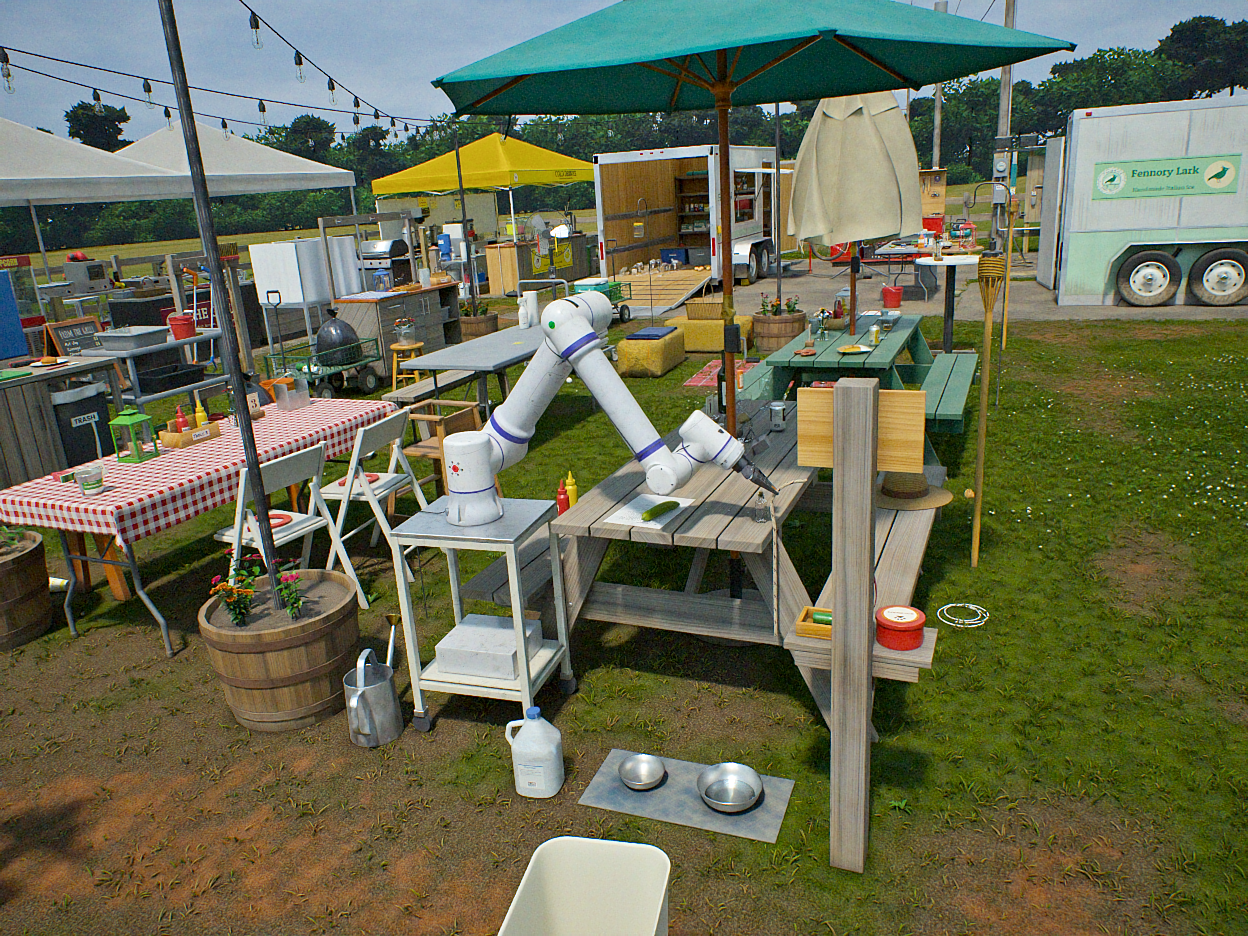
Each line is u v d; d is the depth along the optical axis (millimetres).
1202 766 2816
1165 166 10796
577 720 3283
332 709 3410
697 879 2497
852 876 2471
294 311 13254
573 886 1980
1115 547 4420
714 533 2873
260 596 3563
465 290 15305
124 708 3568
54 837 2845
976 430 6467
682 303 14342
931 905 2350
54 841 2826
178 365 7366
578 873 1968
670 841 2648
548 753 2825
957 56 3323
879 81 3917
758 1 2593
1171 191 10846
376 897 2510
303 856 2688
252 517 3920
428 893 2512
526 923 1840
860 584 2229
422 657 3809
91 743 3344
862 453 2129
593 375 2754
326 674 3338
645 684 3489
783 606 3023
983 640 3644
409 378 9797
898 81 3907
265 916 2469
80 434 6300
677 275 15646
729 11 2587
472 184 16629
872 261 18024
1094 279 11446
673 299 14049
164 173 11097
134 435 4195
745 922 2342
